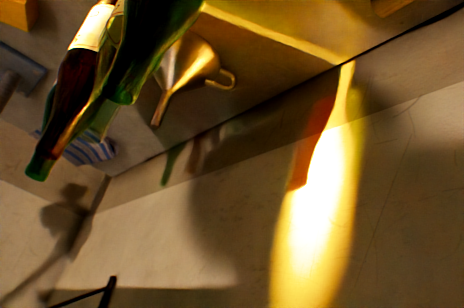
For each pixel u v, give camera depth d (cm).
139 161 99.8
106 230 97.6
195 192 72.3
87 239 105.2
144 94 75.1
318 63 57.6
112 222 97.2
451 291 31.8
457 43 43.3
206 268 58.5
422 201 37.5
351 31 51.6
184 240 67.1
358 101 50.9
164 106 58.9
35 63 74.8
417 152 40.5
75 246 110.0
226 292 52.5
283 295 44.8
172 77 59.7
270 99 68.0
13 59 74.3
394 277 36.0
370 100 49.3
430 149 39.5
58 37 67.6
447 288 32.1
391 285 35.8
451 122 39.2
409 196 38.8
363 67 53.4
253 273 50.3
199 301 55.9
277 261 48.1
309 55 56.8
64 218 112.8
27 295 103.3
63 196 114.1
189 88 61.9
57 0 60.4
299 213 49.2
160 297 64.2
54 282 107.6
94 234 102.9
